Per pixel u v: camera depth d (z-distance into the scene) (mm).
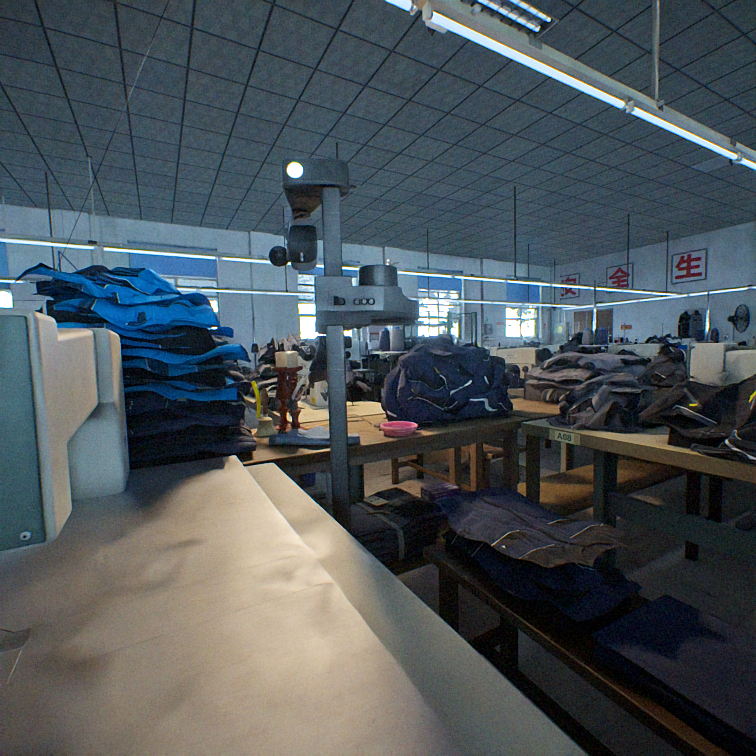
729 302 10851
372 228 10111
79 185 7111
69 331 487
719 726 569
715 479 1979
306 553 487
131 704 282
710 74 4580
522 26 3832
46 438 328
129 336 979
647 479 2135
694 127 2310
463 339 13738
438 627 409
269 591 411
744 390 944
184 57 4103
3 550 313
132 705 281
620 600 827
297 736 256
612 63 4355
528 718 307
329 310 800
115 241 8781
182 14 3586
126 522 589
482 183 7467
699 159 6726
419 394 1421
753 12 3680
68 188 7229
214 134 5551
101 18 3605
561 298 15317
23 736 257
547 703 981
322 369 1215
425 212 9006
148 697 288
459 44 4018
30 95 4640
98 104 4837
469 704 320
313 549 577
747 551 1156
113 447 707
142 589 420
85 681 303
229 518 596
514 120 5396
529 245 12246
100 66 4205
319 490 2971
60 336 418
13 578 447
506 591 948
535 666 1287
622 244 12410
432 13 1433
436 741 250
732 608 1539
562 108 5153
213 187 7329
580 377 1753
